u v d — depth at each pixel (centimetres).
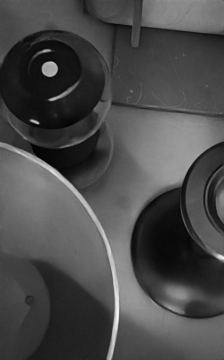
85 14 49.2
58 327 41.9
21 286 43.7
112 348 31.3
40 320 43.1
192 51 47.6
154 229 44.0
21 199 40.1
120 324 43.4
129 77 47.1
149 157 46.3
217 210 27.0
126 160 46.3
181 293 42.9
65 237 40.0
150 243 43.8
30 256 43.7
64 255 41.1
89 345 37.4
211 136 46.7
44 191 37.8
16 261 44.1
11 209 41.4
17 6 49.4
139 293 43.9
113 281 32.2
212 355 42.9
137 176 46.0
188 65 47.3
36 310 43.3
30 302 43.8
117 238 44.9
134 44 47.3
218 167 27.5
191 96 46.7
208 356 42.9
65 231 39.6
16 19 49.1
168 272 42.8
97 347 35.8
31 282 43.7
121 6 44.1
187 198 27.3
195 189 27.4
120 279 44.2
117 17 45.7
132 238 44.3
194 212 27.1
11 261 44.1
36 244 42.7
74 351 39.1
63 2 49.4
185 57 47.5
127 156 46.4
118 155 46.4
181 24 45.6
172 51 47.6
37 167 34.8
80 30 48.9
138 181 45.9
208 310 43.0
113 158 46.3
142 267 43.7
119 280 44.2
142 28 48.1
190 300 42.9
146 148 46.5
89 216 33.7
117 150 46.5
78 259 39.7
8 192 39.9
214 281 42.4
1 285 43.7
